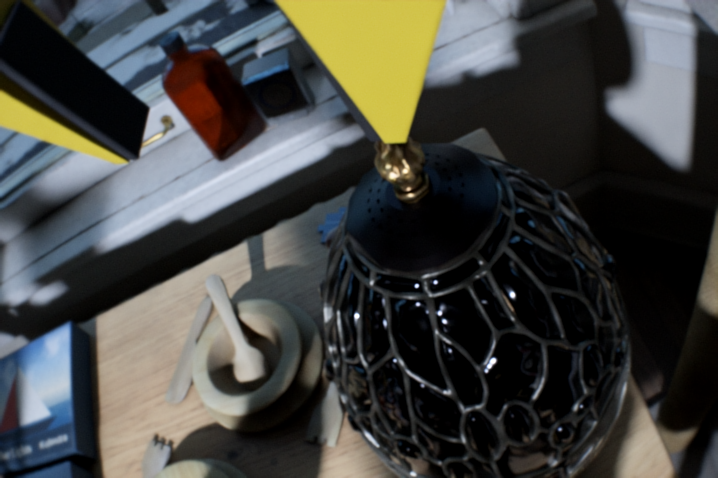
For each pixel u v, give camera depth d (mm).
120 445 577
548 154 1139
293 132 887
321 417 520
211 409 552
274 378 523
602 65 989
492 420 218
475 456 233
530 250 206
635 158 1141
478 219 196
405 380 216
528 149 1112
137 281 1068
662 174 1135
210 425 558
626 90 1007
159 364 619
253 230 1062
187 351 607
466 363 208
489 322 201
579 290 218
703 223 1164
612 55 957
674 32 785
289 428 530
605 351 238
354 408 255
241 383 549
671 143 1050
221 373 561
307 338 562
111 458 571
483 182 204
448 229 195
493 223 199
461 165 208
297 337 538
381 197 207
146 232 965
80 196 999
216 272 664
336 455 501
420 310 202
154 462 545
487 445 221
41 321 1040
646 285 1243
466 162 209
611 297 243
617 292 258
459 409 217
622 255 1304
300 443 518
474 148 638
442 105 953
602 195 1269
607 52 958
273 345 571
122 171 990
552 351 212
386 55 51
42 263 937
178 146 969
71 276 982
